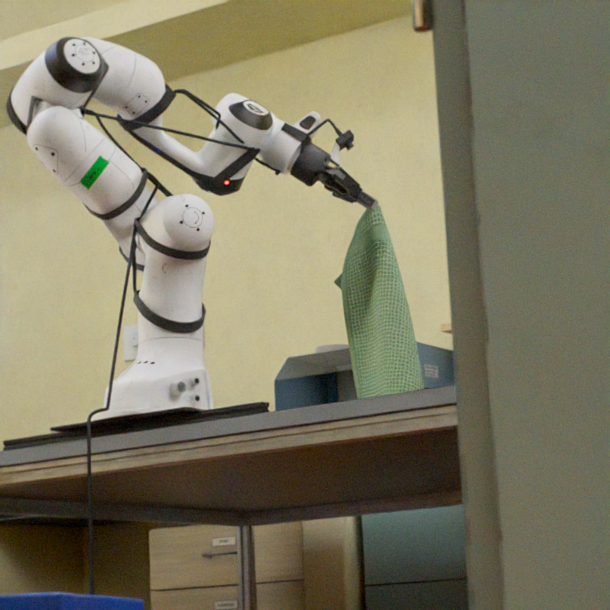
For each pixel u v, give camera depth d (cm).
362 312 320.0
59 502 357.1
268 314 480.5
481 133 51.6
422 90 462.7
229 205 494.0
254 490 353.8
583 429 48.3
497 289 50.5
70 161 284.0
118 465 275.3
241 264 488.4
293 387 440.8
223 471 314.2
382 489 364.9
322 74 482.3
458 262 53.2
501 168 51.0
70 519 476.4
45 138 283.8
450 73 54.4
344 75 478.0
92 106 529.9
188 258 283.2
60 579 495.3
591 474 48.0
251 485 342.9
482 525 51.4
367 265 320.0
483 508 51.5
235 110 311.6
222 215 494.9
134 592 492.6
